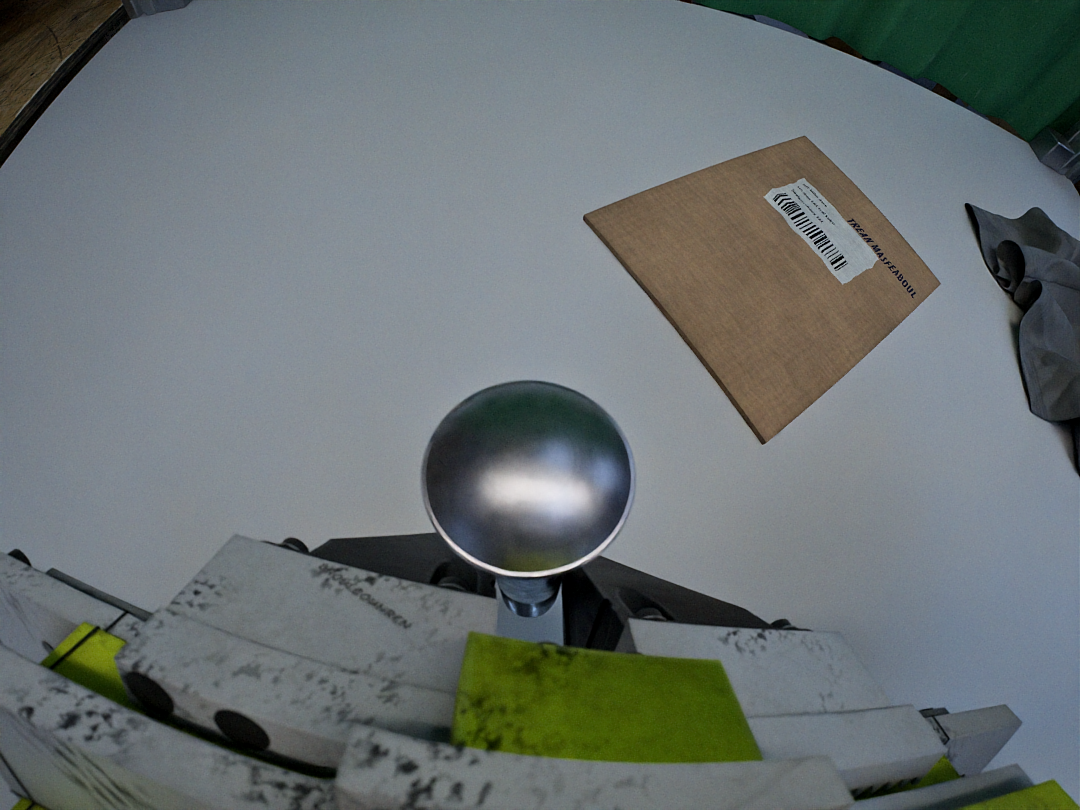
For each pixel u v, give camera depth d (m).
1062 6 0.267
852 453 0.226
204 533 0.184
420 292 0.234
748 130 0.308
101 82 0.292
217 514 0.188
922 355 0.255
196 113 0.276
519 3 0.350
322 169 0.259
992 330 0.273
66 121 0.273
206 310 0.221
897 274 0.270
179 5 0.337
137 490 0.186
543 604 0.117
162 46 0.313
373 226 0.246
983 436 0.240
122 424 0.195
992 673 0.188
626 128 0.292
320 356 0.218
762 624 0.082
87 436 0.191
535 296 0.239
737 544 0.205
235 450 0.199
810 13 0.376
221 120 0.273
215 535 0.185
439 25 0.327
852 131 0.332
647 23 0.355
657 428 0.221
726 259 0.254
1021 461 0.237
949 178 0.335
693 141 0.295
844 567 0.205
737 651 0.068
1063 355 0.276
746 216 0.269
